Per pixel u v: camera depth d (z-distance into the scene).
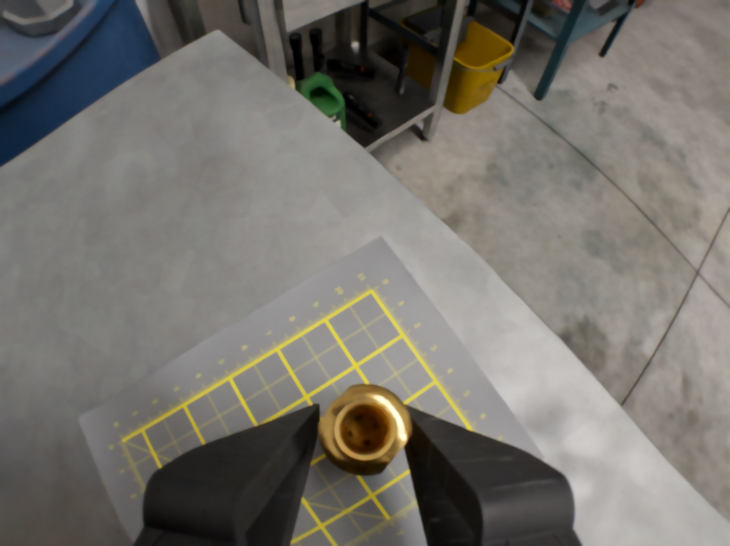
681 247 1.243
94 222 0.201
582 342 1.094
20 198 0.208
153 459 0.149
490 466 0.075
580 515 0.146
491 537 0.059
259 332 0.175
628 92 1.593
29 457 0.147
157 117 0.234
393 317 0.180
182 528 0.058
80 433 0.154
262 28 0.570
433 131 1.317
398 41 1.550
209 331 0.178
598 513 0.146
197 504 0.059
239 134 0.226
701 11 2.026
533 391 0.171
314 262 0.194
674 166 1.411
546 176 1.336
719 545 0.139
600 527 0.143
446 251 0.198
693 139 1.498
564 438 0.161
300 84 0.853
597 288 1.166
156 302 0.183
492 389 0.167
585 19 1.314
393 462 0.154
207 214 0.204
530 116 1.458
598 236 1.244
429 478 0.107
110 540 0.136
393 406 0.088
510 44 1.263
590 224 1.263
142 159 0.219
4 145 0.322
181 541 0.056
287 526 0.091
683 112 1.575
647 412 1.002
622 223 1.271
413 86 1.218
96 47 0.369
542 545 0.056
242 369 0.168
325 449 0.084
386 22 1.190
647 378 1.045
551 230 1.246
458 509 0.072
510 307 0.187
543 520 0.059
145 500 0.059
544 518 0.059
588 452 0.158
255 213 0.204
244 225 0.201
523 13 1.212
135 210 0.204
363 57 1.275
